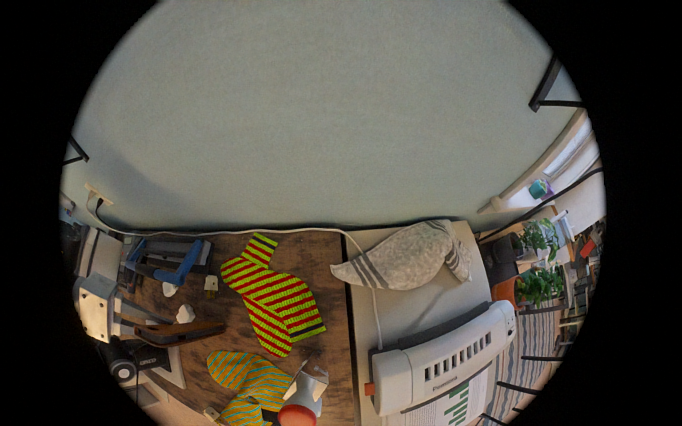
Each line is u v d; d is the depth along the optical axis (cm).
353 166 16.9
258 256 24.7
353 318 21.9
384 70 7.6
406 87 8.6
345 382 14.4
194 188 16.9
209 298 20.0
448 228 29.5
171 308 17.1
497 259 32.5
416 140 13.4
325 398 12.6
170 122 7.8
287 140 13.0
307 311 20.4
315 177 18.2
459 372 9.7
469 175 18.3
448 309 21.2
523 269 30.2
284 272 23.9
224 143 11.9
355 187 20.6
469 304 21.0
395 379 11.1
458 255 23.2
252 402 10.3
